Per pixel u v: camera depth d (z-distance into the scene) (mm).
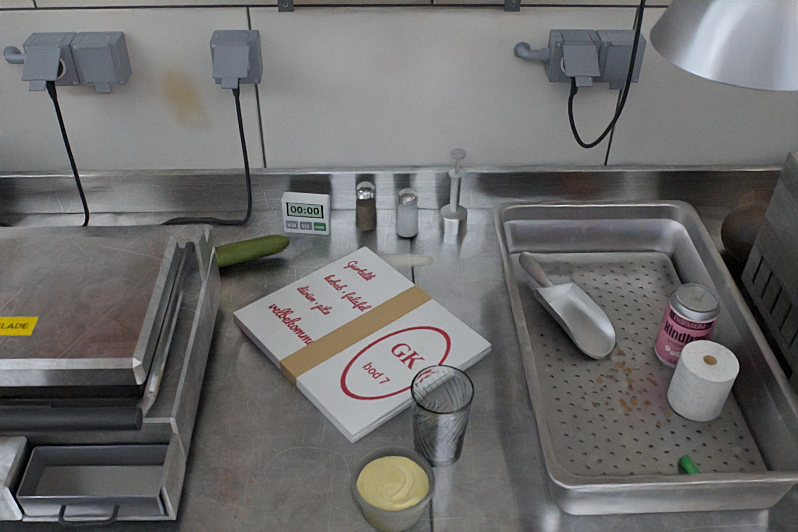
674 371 1075
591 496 874
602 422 1006
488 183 1356
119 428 772
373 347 1098
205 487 941
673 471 949
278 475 956
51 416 769
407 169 1340
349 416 1004
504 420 1026
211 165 1346
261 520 908
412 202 1275
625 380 1062
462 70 1247
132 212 1370
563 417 1012
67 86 1240
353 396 1029
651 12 1193
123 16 1170
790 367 1103
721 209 1399
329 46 1213
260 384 1069
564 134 1329
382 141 1327
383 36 1206
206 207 1368
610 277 1228
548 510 923
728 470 950
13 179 1316
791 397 930
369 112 1290
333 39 1206
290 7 1154
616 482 836
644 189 1374
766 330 1161
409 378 1055
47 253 986
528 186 1362
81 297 924
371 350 1094
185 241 1076
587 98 1286
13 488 856
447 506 926
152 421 887
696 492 877
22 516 877
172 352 967
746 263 1187
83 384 864
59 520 847
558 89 1274
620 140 1341
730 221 1244
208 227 1103
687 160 1372
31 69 1127
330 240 1316
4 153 1315
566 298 1177
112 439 904
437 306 1165
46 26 1175
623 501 886
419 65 1239
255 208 1373
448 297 1210
